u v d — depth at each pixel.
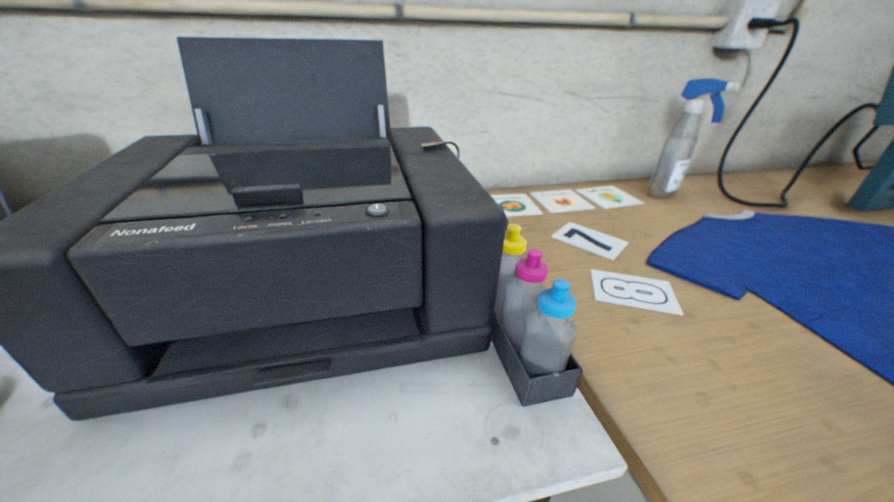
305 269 0.268
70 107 0.553
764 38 0.758
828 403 0.354
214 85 0.449
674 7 0.681
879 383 0.375
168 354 0.311
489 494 0.269
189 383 0.290
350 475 0.278
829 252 0.589
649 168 0.875
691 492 0.283
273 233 0.249
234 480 0.273
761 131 0.893
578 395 0.343
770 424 0.333
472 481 0.276
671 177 0.740
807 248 0.598
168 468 0.279
